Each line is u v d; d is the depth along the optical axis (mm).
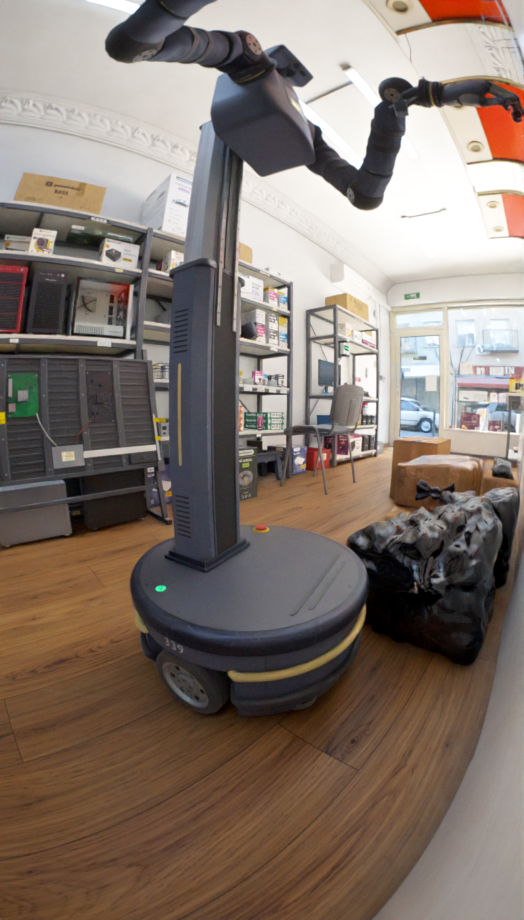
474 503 795
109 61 706
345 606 516
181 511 655
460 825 138
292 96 436
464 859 71
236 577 621
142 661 636
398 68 875
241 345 2448
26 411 1137
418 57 722
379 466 3499
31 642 599
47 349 1507
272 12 506
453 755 345
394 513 1404
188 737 434
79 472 1305
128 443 1519
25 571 951
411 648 688
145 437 1592
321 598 544
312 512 1881
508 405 2717
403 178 2190
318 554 733
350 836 225
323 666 502
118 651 656
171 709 501
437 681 554
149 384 1633
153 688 553
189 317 587
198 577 613
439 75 829
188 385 605
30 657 545
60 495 1304
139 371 1600
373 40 667
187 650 461
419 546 707
